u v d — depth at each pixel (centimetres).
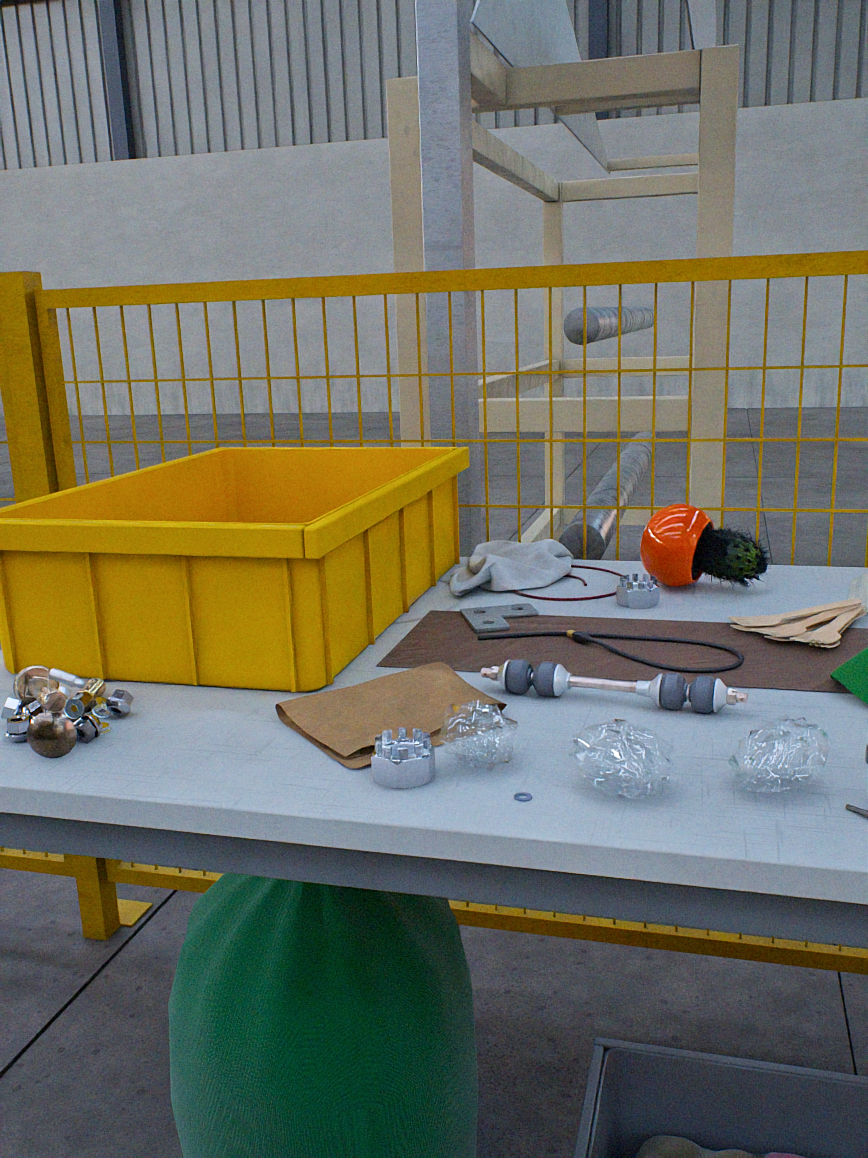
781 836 71.8
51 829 88.0
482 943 194.7
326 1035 115.3
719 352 240.6
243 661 103.4
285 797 80.4
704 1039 167.0
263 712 98.1
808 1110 128.3
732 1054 163.5
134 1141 150.3
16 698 104.2
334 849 81.0
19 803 84.3
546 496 483.9
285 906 123.3
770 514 584.0
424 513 136.0
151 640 105.6
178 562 102.5
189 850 84.7
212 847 84.0
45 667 101.5
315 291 158.7
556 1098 155.6
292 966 118.0
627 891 75.2
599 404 251.7
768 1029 168.8
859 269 138.3
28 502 116.3
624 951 190.7
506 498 664.9
